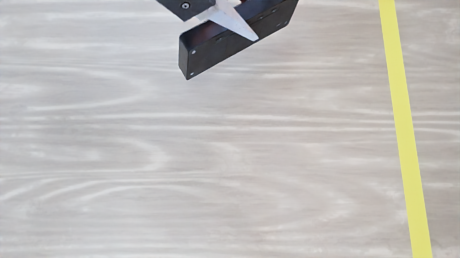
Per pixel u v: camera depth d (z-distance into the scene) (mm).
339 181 439
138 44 494
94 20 506
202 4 276
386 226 424
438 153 448
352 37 495
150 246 420
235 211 430
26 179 443
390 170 442
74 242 422
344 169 443
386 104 467
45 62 488
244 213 429
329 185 438
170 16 506
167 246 419
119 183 441
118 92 474
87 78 481
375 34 496
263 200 433
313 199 433
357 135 455
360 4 509
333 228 424
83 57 489
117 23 504
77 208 433
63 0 515
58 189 439
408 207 429
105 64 486
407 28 498
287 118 462
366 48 490
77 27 503
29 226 427
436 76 477
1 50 494
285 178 441
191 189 438
